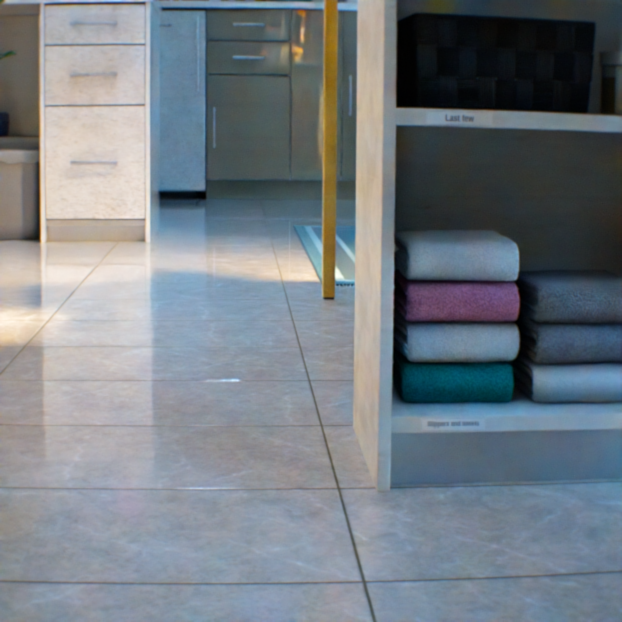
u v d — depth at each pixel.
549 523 1.359
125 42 4.195
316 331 2.569
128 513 1.384
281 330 2.576
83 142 4.227
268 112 6.377
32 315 2.725
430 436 1.506
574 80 1.486
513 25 1.464
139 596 1.143
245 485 1.500
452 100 1.474
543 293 1.514
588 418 1.490
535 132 1.739
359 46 1.685
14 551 1.249
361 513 1.398
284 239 4.428
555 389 1.528
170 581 1.183
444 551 1.274
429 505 1.427
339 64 6.370
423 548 1.283
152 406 1.896
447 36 1.458
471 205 1.746
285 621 1.093
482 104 1.479
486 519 1.376
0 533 1.302
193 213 5.528
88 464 1.574
